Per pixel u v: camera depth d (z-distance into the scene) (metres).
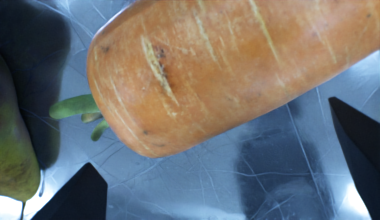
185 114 0.111
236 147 0.190
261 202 0.210
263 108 0.115
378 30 0.099
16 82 0.181
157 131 0.115
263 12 0.097
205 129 0.117
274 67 0.103
